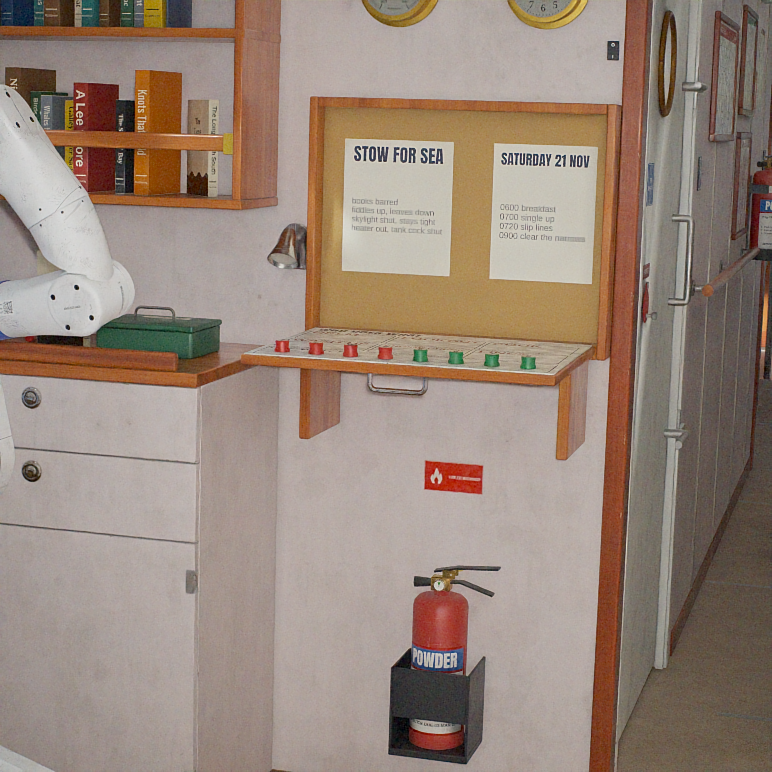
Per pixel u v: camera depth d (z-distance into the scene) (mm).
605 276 3245
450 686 3357
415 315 3407
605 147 3259
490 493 3427
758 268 6746
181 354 3271
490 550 3444
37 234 2314
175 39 3351
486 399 3403
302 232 3442
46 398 3180
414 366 2950
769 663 4465
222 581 3281
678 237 4247
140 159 3361
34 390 3180
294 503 3546
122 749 3237
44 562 3228
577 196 3286
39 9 3403
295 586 3571
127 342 3299
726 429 5772
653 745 3846
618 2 3227
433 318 3398
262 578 3500
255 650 3488
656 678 4320
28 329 2393
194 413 3102
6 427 2217
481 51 3311
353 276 3432
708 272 4779
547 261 3319
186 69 3482
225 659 3325
